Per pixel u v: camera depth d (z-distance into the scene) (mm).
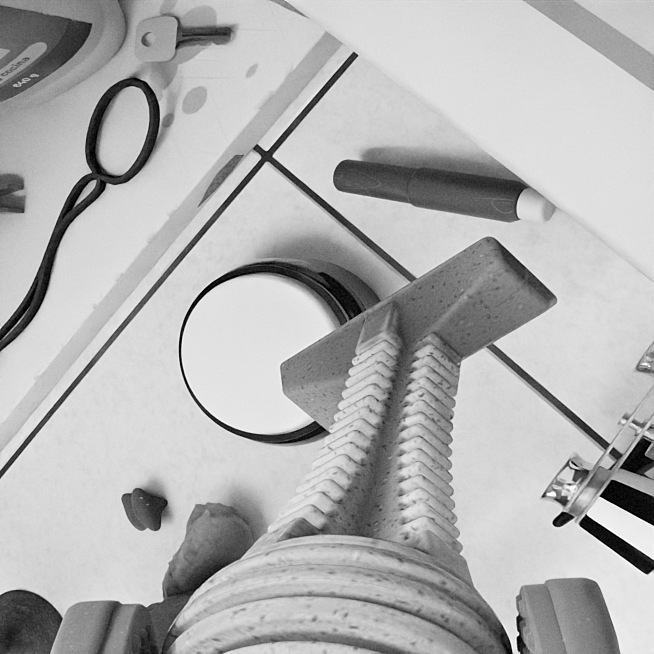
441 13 172
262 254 530
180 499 559
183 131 526
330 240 513
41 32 497
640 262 160
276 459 531
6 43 490
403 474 209
